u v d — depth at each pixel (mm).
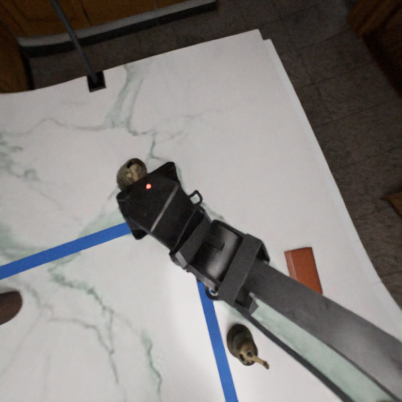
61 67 1649
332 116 1539
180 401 511
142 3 1515
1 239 608
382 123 1522
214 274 253
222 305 565
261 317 558
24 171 660
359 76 1625
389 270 1274
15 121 704
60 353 536
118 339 544
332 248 602
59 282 579
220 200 637
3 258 595
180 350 539
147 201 262
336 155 1461
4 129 696
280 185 649
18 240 607
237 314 560
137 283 579
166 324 554
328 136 1498
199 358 534
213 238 264
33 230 614
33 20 1451
